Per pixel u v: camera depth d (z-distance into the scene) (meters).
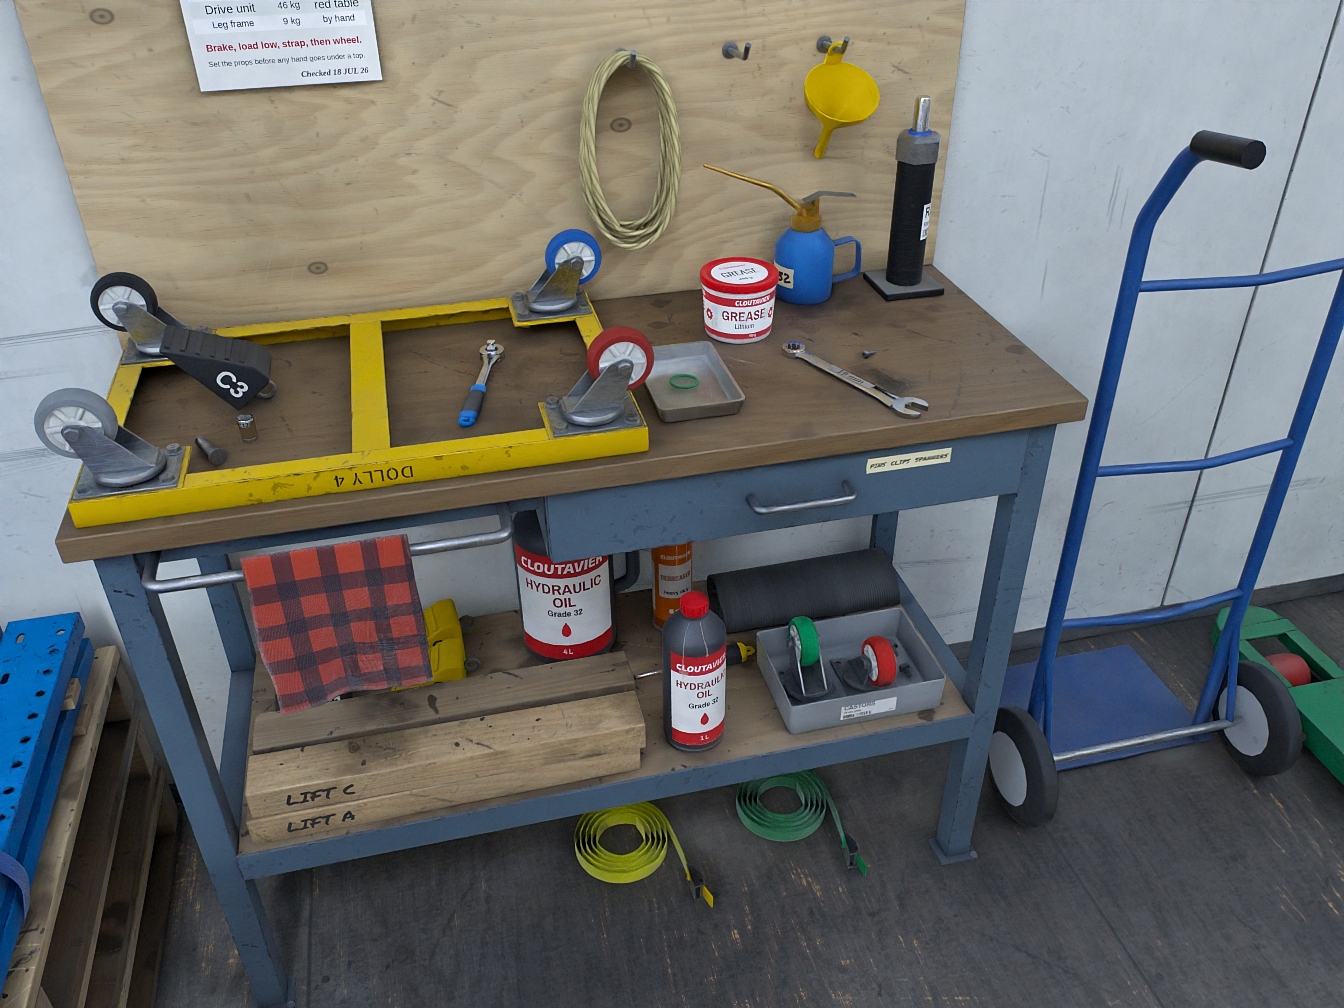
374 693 1.702
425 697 1.565
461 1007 1.630
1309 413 1.669
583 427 1.242
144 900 1.761
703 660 1.496
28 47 1.273
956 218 1.702
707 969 1.677
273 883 1.812
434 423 1.319
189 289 1.462
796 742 1.611
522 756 1.497
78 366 1.502
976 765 1.726
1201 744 2.046
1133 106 1.672
